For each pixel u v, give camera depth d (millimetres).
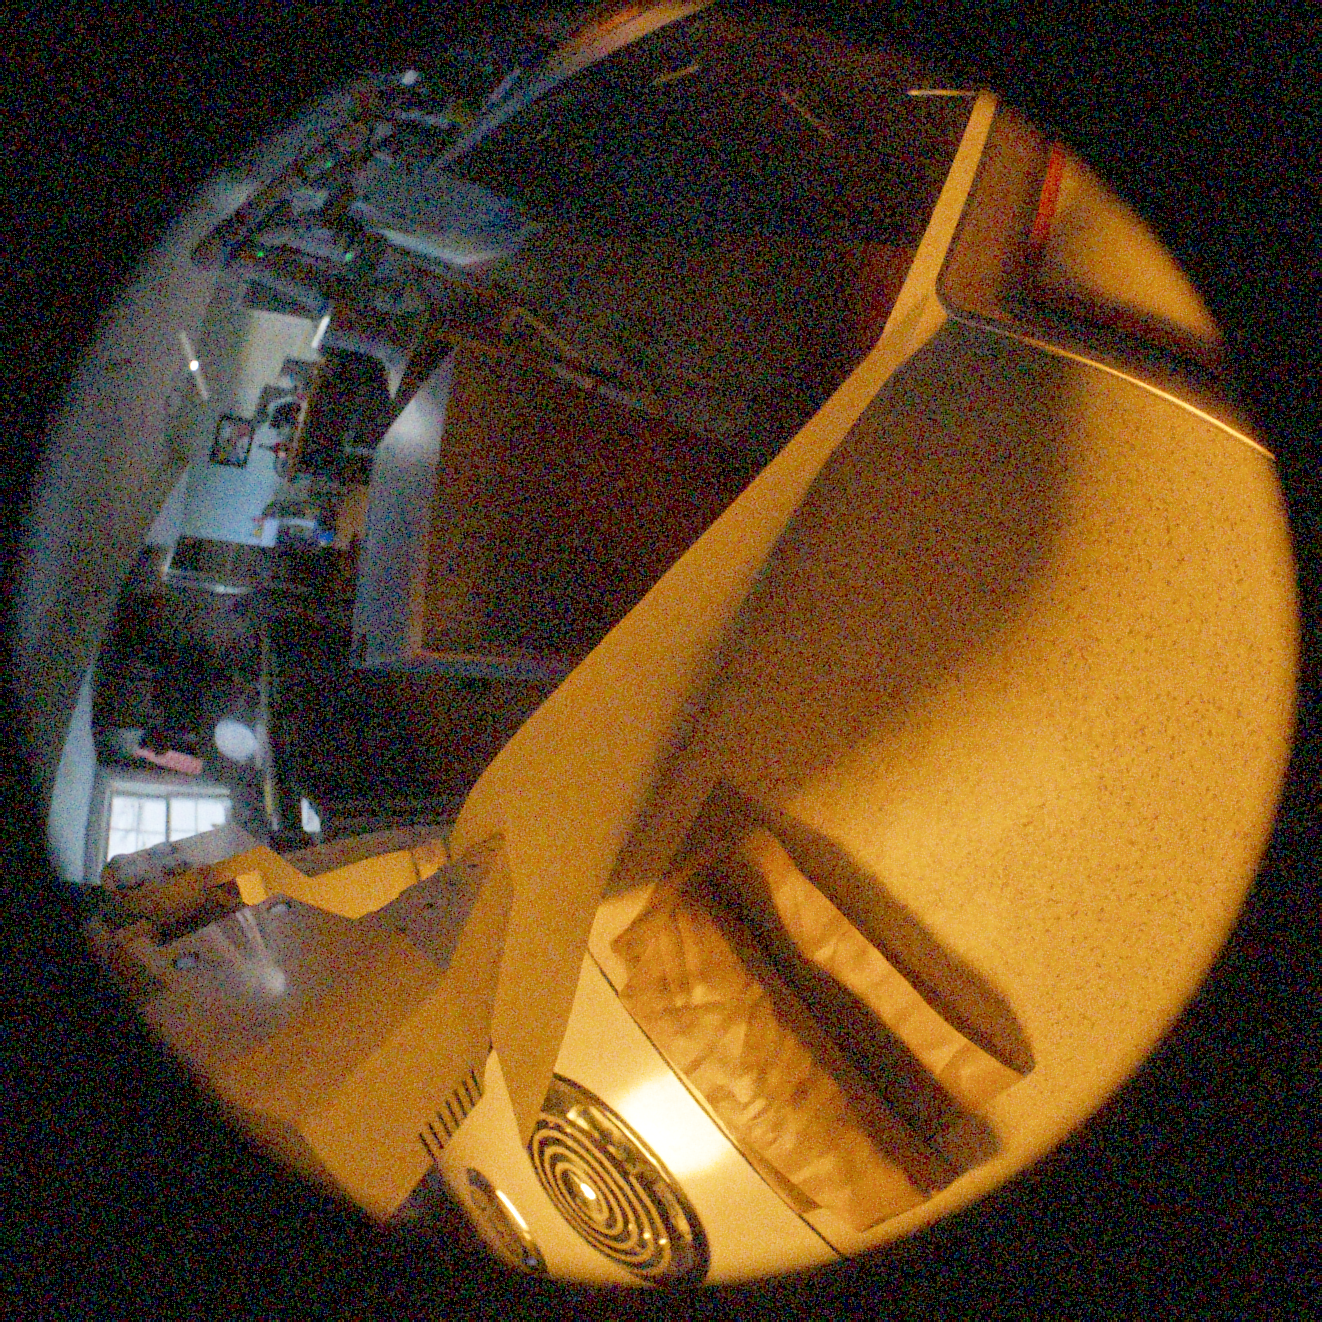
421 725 3081
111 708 2214
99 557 2675
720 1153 216
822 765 213
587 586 917
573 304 2271
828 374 1278
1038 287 143
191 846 73
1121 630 132
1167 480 119
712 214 1275
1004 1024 138
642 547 1001
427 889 92
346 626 3776
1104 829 129
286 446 2854
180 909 60
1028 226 143
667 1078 252
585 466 933
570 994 214
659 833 276
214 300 4126
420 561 757
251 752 2749
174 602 2925
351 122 880
